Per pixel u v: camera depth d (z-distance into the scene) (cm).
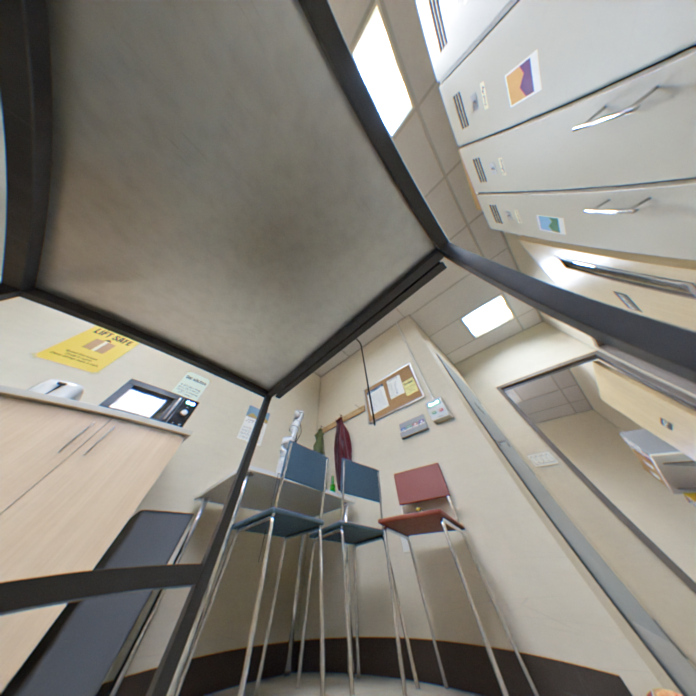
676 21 56.3
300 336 87.5
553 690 108.2
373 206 59.4
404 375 250.7
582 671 106.1
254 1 42.9
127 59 46.8
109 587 52.7
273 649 172.4
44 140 52.8
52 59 47.8
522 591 121.0
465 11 88.1
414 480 172.5
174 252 66.6
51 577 49.9
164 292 74.7
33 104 49.0
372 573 167.5
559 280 203.0
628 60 62.9
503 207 129.0
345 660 157.2
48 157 54.9
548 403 463.3
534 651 113.5
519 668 114.2
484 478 149.9
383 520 135.0
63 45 46.8
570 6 66.1
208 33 44.6
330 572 189.9
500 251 265.5
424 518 127.6
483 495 146.0
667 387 231.1
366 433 242.7
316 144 52.0
